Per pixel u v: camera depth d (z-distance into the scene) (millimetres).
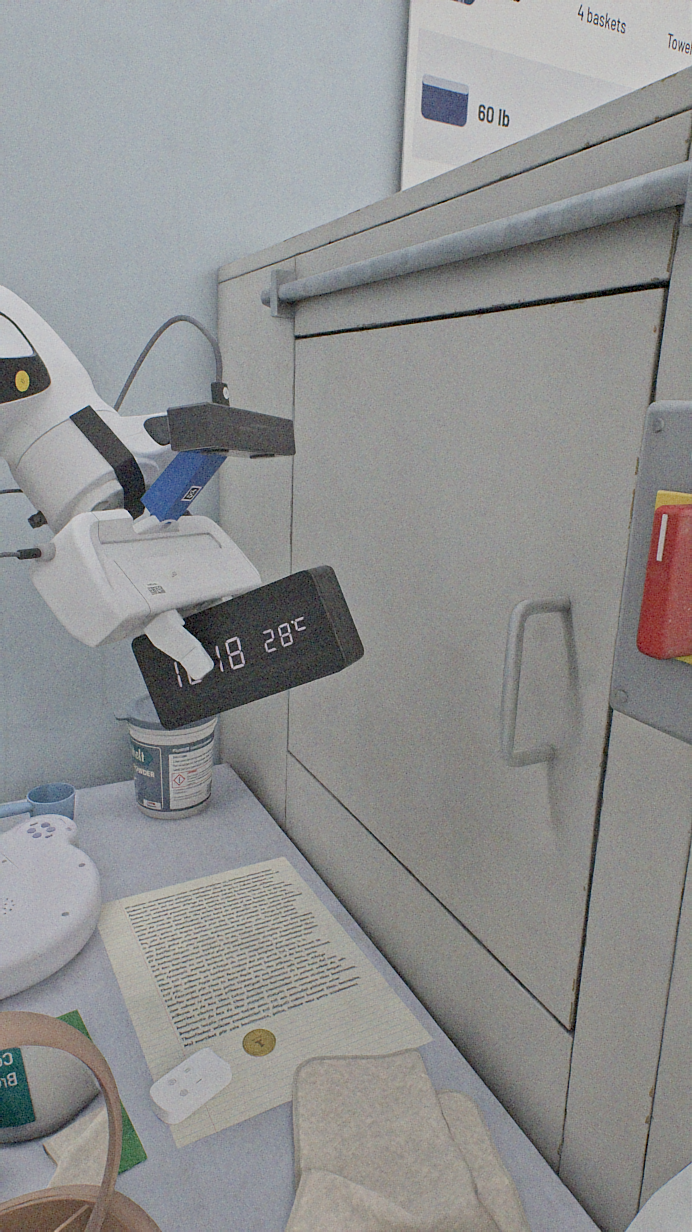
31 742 1045
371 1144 553
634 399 433
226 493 1050
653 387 424
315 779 867
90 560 475
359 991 698
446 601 610
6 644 1002
